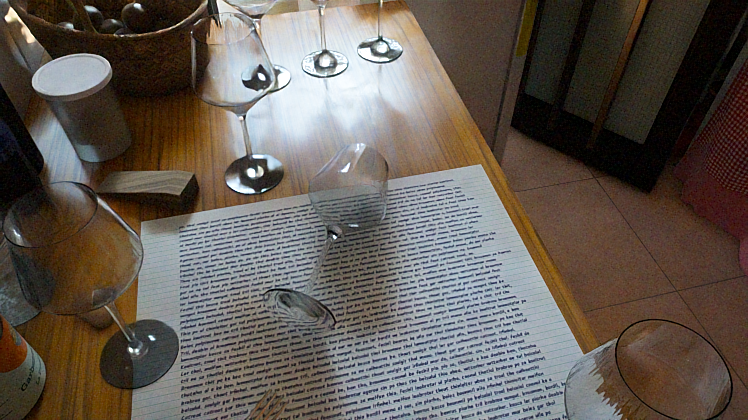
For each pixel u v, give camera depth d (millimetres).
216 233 686
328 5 1322
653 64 1559
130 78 836
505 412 537
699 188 1715
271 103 863
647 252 1631
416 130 821
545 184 1818
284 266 653
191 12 908
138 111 848
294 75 914
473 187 742
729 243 1655
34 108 852
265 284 635
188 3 903
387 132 817
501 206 719
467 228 693
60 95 679
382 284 636
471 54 1334
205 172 759
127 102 863
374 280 640
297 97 873
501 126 1564
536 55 1790
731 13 1340
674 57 1510
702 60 1445
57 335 590
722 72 2020
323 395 547
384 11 1057
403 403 542
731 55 2055
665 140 1640
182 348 581
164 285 634
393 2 1080
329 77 910
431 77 912
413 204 720
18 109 846
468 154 786
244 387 552
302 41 984
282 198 726
